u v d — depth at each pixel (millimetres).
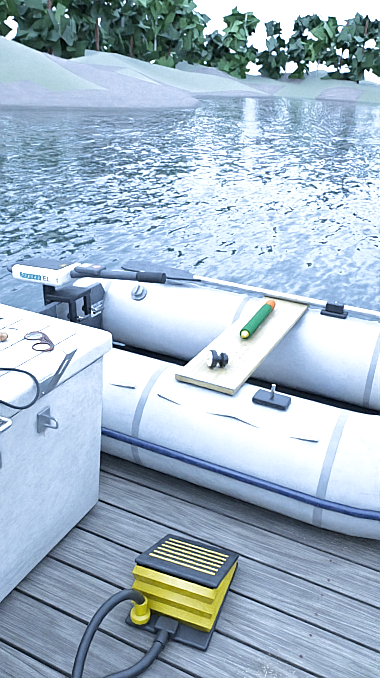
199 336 2422
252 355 1893
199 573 1324
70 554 1545
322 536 1661
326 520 1562
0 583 1334
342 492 1506
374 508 1493
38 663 1257
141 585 1344
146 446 1713
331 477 1514
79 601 1410
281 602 1441
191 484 1840
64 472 1472
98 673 1244
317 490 1528
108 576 1484
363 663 1302
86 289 2387
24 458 1296
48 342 1403
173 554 1415
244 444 1605
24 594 1433
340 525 1556
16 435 1248
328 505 1514
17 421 1239
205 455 1650
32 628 1334
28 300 4469
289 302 2377
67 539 1593
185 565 1350
